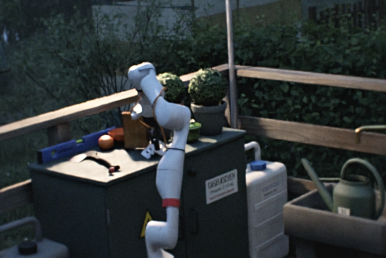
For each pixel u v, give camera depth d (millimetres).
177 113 3622
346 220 4232
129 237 3904
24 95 12018
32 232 7010
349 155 6502
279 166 4781
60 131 4162
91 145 4251
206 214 4251
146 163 3973
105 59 7444
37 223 3911
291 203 4460
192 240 4200
